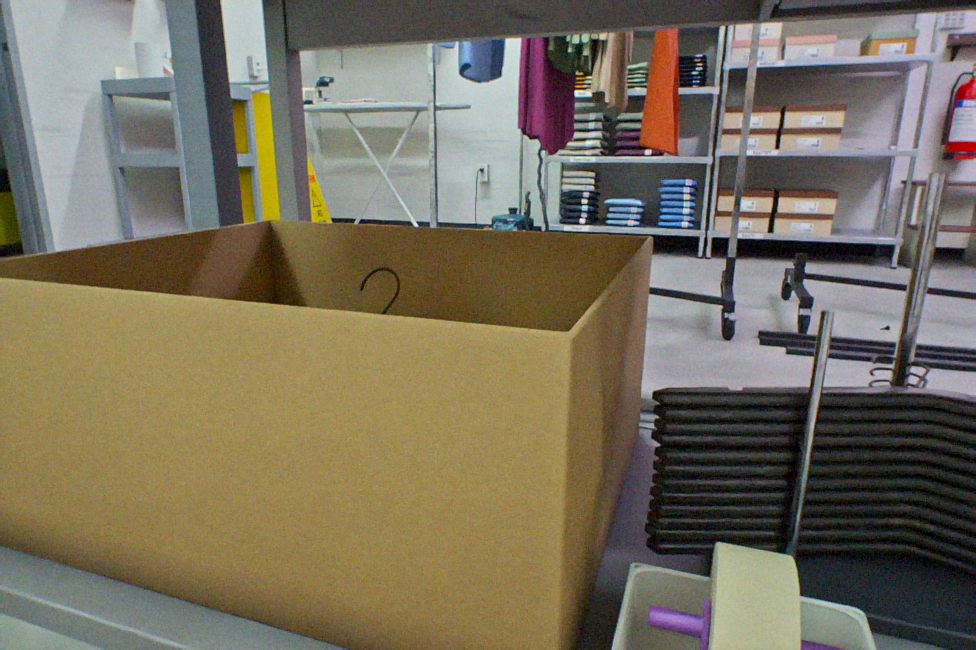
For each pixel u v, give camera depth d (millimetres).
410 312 896
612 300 472
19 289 489
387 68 4411
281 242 940
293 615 479
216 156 1019
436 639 436
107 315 464
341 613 461
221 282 854
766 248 3878
